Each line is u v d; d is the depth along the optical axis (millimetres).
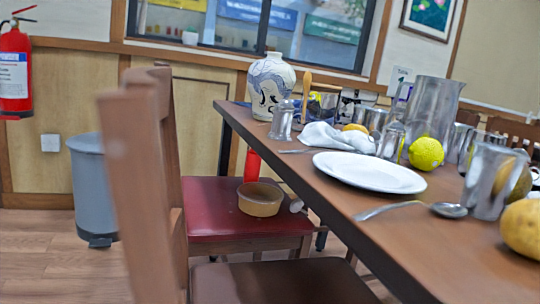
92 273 1141
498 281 236
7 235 1233
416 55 2008
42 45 1255
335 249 1617
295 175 449
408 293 238
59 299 976
